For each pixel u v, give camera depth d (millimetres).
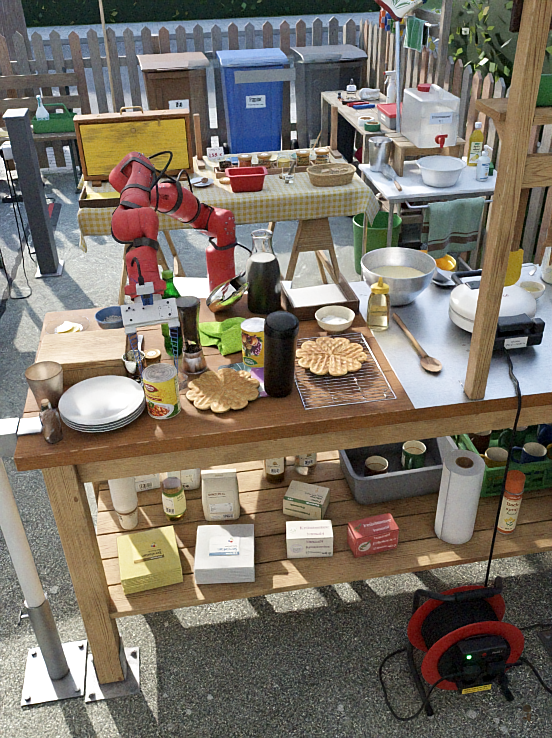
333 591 2237
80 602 1775
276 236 4698
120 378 1638
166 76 5078
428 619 1876
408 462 2216
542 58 1203
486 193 3314
